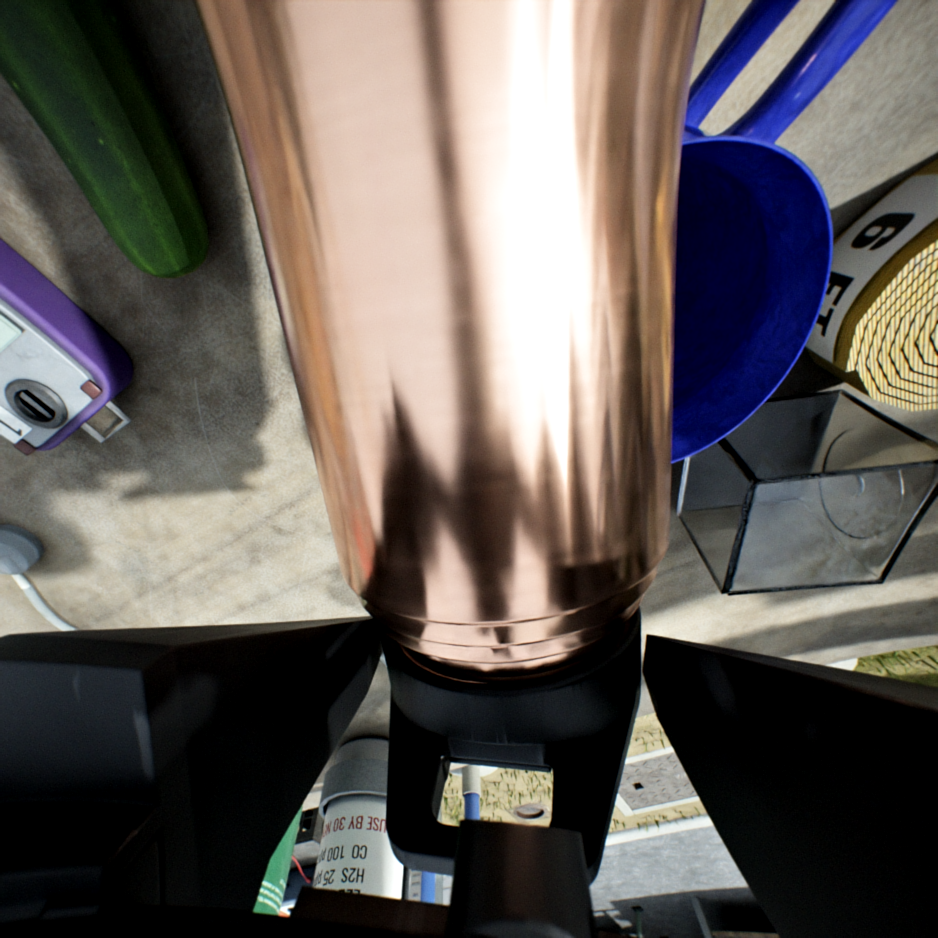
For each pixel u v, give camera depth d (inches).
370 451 3.34
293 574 15.54
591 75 2.54
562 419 3.07
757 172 5.89
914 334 9.22
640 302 3.08
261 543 14.84
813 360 11.26
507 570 3.39
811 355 11.16
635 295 3.04
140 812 2.42
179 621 16.91
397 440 3.21
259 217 3.35
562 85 2.51
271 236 3.26
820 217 5.78
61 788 2.50
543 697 4.05
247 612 16.58
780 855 3.06
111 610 16.67
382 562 3.71
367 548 3.76
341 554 4.20
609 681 4.25
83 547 15.09
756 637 16.76
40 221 10.20
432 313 2.84
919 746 2.28
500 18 2.39
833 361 9.84
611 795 4.08
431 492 3.27
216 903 3.00
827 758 2.69
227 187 9.69
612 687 4.30
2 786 2.53
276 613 16.58
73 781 2.48
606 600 3.75
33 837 2.34
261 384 11.98
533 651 3.84
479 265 2.73
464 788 68.67
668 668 4.39
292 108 2.71
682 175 8.41
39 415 11.10
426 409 3.06
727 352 7.91
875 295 8.92
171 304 10.97
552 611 3.53
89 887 2.19
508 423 3.03
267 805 3.42
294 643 3.58
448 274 2.75
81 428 12.77
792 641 16.83
